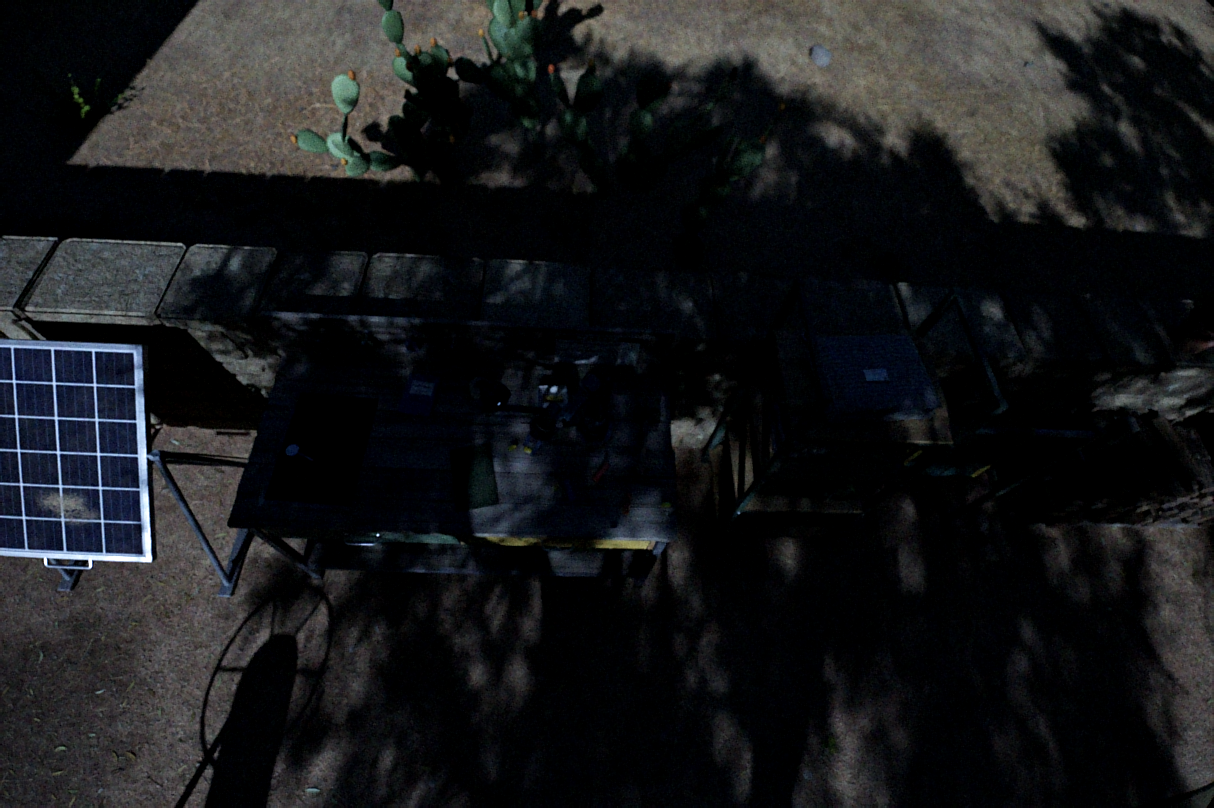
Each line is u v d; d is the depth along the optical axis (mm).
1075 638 2975
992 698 2797
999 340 2604
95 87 4404
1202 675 2913
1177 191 5054
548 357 2476
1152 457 2791
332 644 2706
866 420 2072
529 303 2504
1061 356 2584
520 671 2711
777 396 2556
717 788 2525
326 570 2875
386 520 2164
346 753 2487
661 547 2368
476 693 2649
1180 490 2787
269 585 2816
